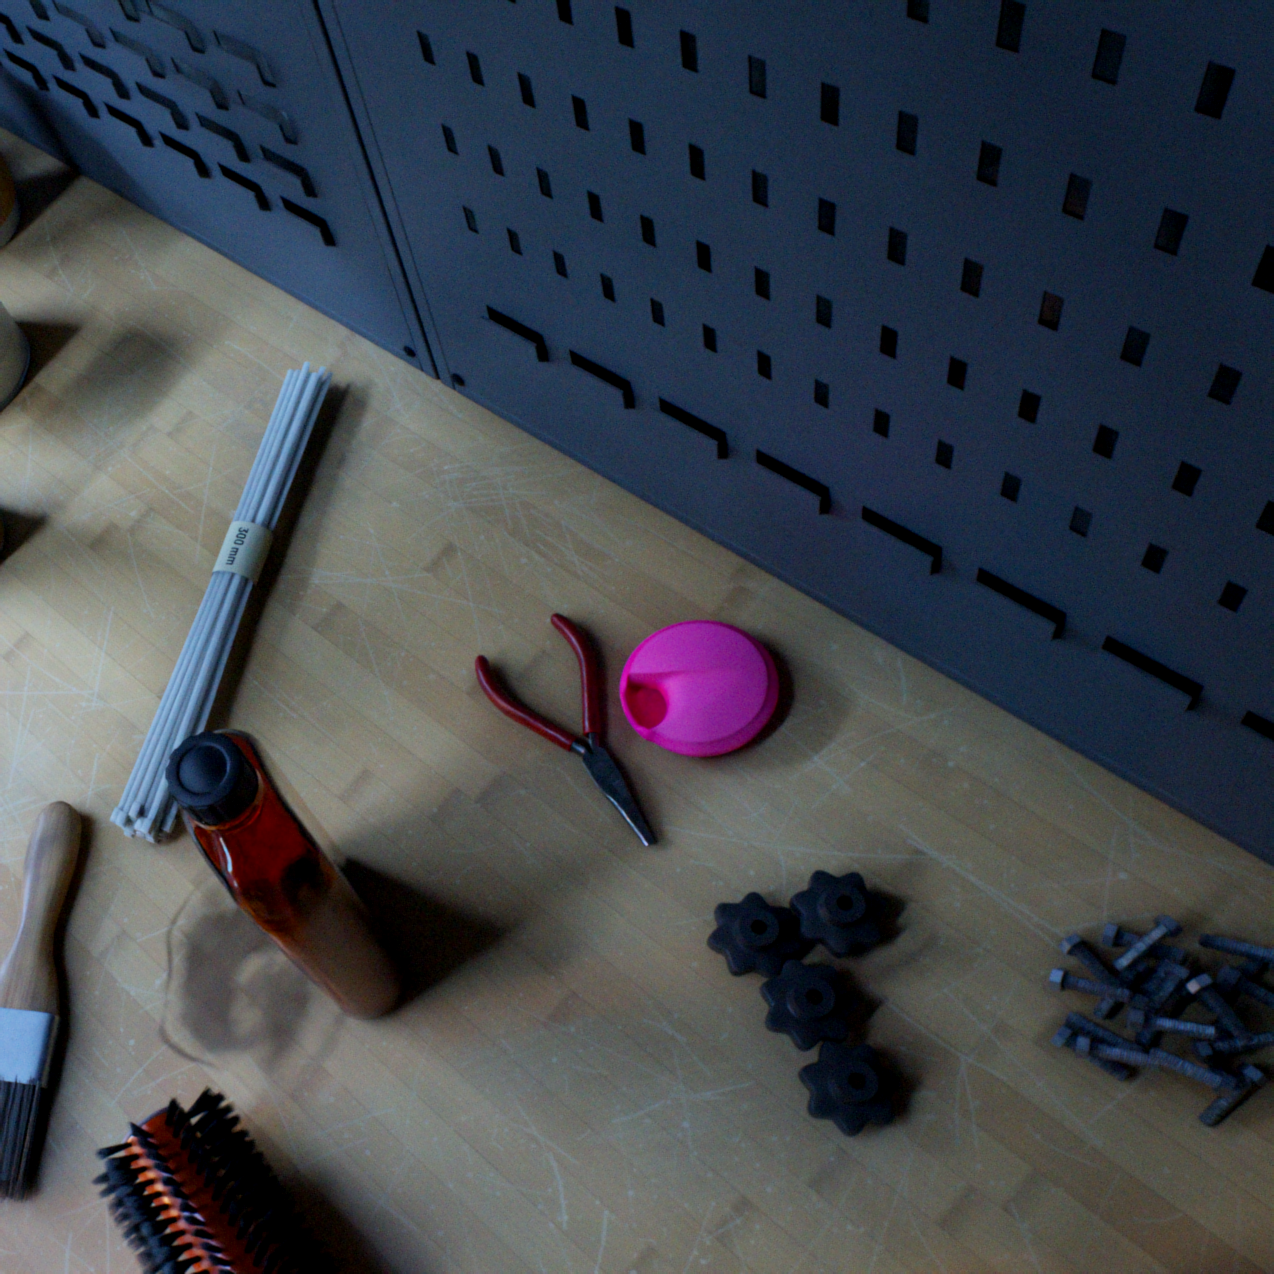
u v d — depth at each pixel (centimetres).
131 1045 76.0
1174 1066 58.2
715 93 49.5
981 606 62.1
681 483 73.6
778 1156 63.4
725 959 67.5
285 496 85.1
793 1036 63.6
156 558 88.3
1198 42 35.6
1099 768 65.3
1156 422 46.4
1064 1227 58.8
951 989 63.8
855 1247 61.0
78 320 98.8
